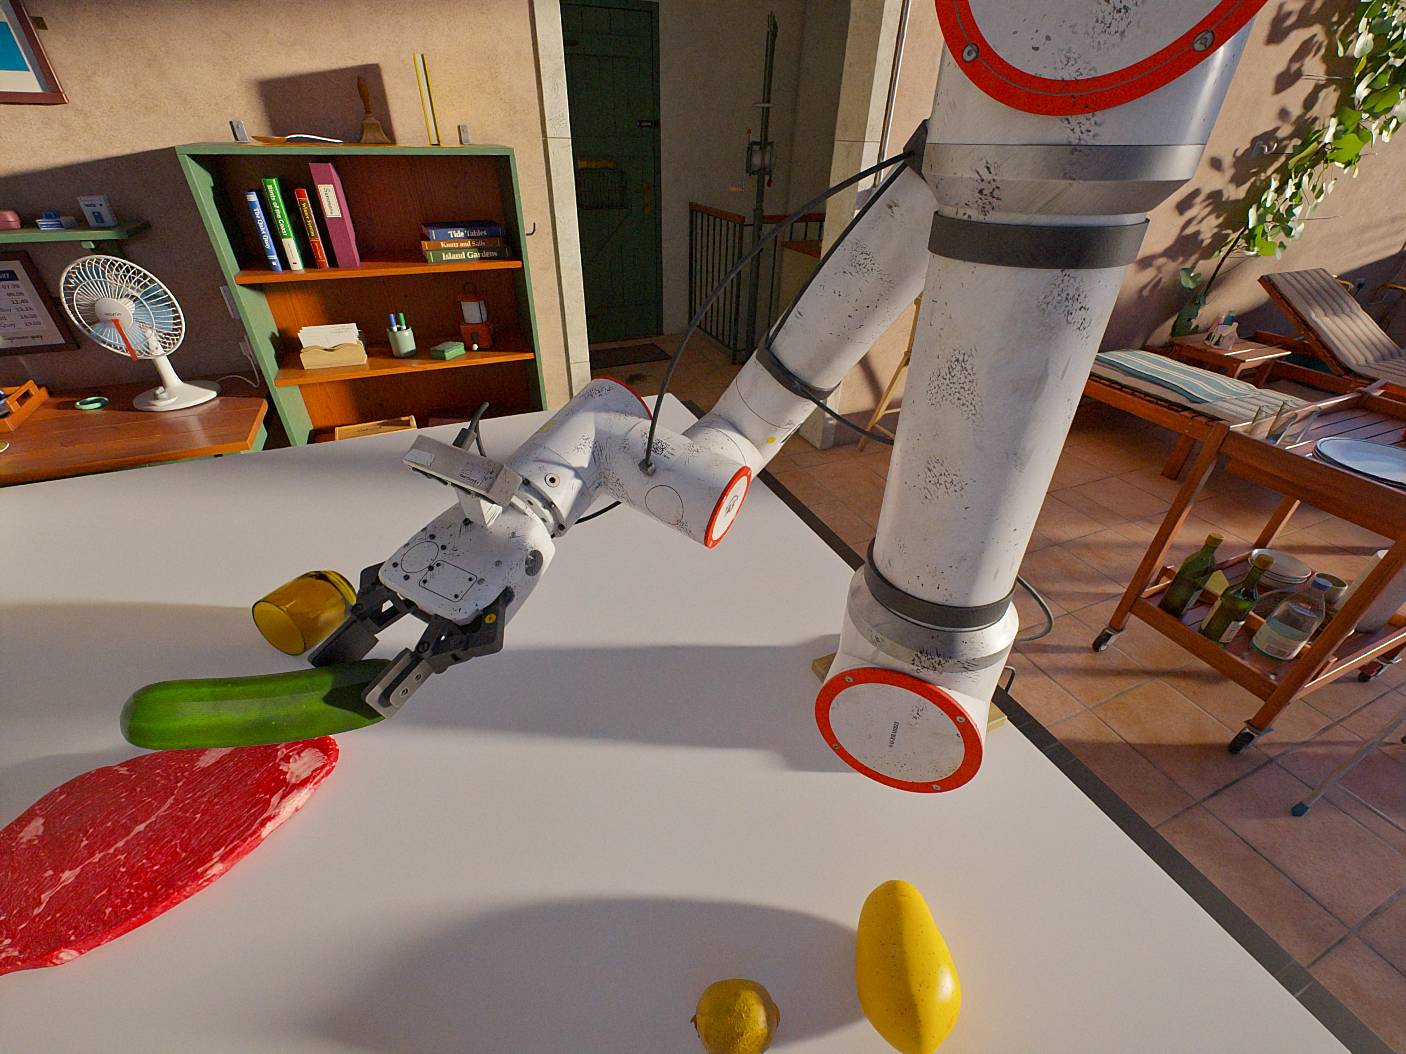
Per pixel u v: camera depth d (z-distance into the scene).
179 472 1.056
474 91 1.843
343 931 0.467
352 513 0.958
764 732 0.627
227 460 1.096
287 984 0.438
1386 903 1.342
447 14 1.729
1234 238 3.417
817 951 0.461
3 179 1.553
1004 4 0.222
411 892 0.491
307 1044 0.410
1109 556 2.423
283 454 1.120
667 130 4.084
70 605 0.768
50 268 1.671
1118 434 3.406
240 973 0.443
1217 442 1.558
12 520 0.924
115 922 0.455
